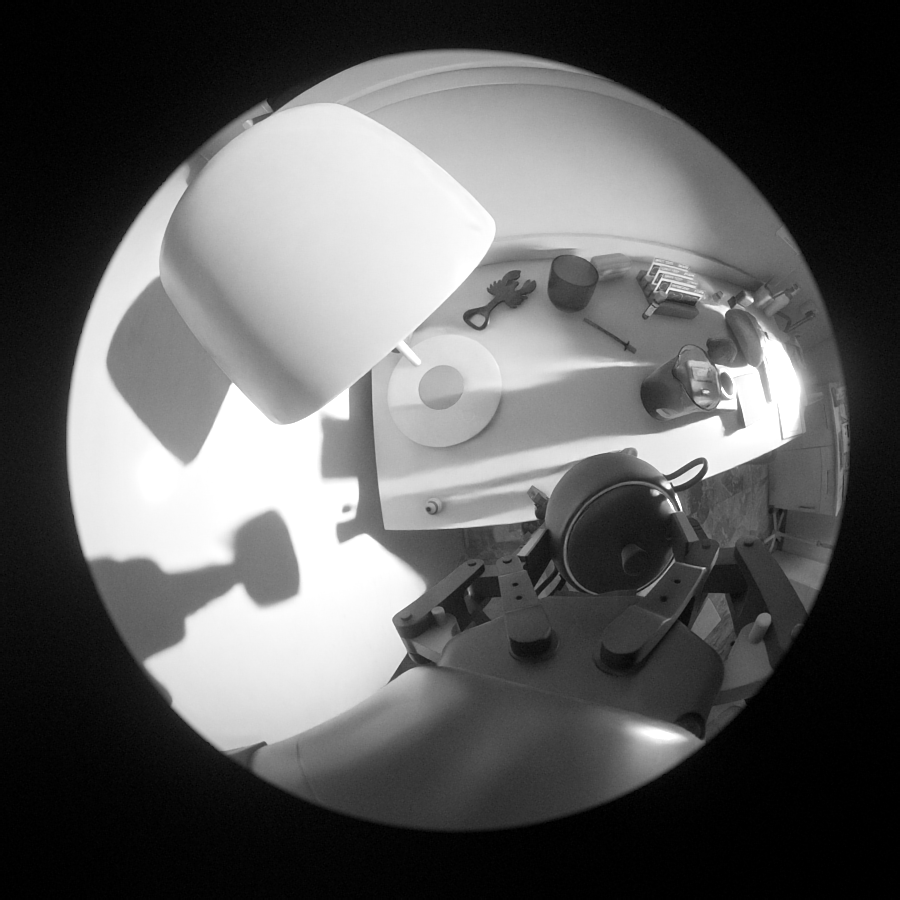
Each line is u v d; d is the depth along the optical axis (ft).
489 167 0.555
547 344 1.115
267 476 0.691
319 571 0.835
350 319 0.199
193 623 0.205
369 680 0.803
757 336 0.532
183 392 0.352
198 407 0.414
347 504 1.167
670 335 0.944
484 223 0.233
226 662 0.228
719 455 0.809
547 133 0.315
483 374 1.115
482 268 1.242
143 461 0.207
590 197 0.644
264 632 0.438
